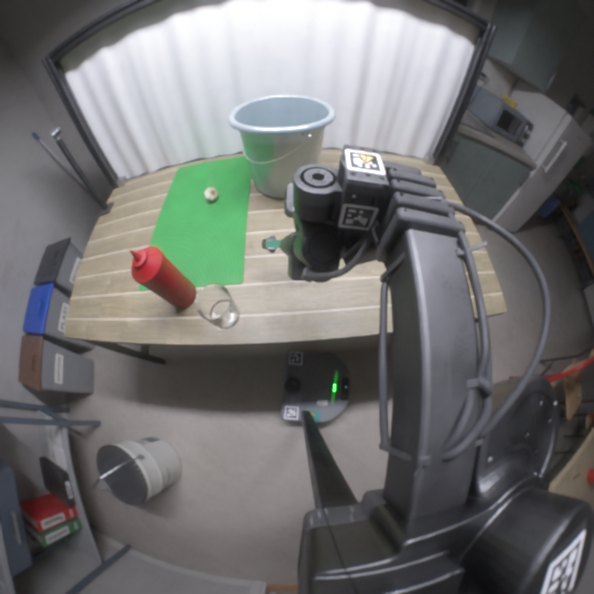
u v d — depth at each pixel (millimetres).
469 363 103
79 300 531
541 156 737
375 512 87
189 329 512
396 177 163
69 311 513
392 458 111
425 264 128
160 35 257
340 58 449
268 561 629
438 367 103
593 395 793
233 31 323
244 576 535
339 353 1210
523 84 534
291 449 995
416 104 583
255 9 259
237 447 988
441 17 204
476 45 243
